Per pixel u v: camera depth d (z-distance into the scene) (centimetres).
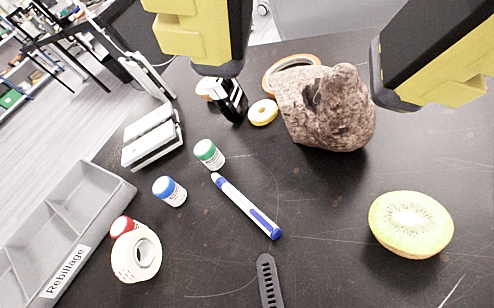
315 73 23.6
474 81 5.2
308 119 22.9
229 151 34.5
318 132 23.0
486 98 23.5
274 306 20.8
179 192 31.4
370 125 21.3
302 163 28.1
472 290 16.4
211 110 42.4
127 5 203.8
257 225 26.0
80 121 275.2
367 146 25.9
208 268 25.5
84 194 43.5
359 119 20.5
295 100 22.9
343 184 24.6
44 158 257.1
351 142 22.0
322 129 22.3
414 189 21.5
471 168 20.6
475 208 18.9
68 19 217.2
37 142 295.9
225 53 5.5
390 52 5.9
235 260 24.8
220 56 5.5
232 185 30.6
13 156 303.7
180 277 26.3
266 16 227.7
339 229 22.3
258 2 223.8
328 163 26.7
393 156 24.1
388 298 18.0
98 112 267.7
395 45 5.7
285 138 31.4
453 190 20.2
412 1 5.5
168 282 26.5
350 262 20.4
